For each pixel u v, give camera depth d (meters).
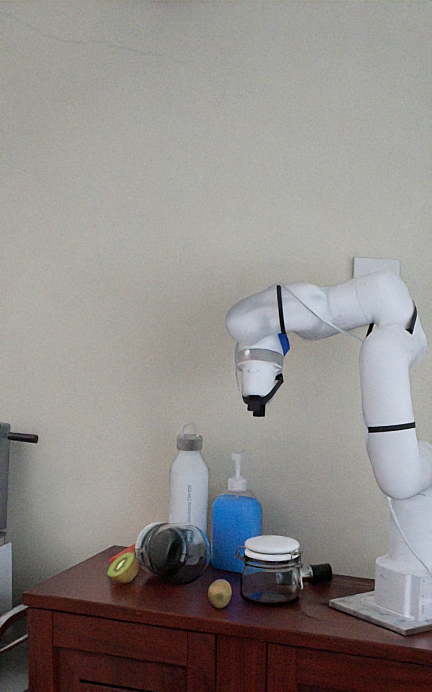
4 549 3.444
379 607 3.052
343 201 3.162
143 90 3.249
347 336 3.215
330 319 2.982
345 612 3.076
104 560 3.348
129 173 3.295
